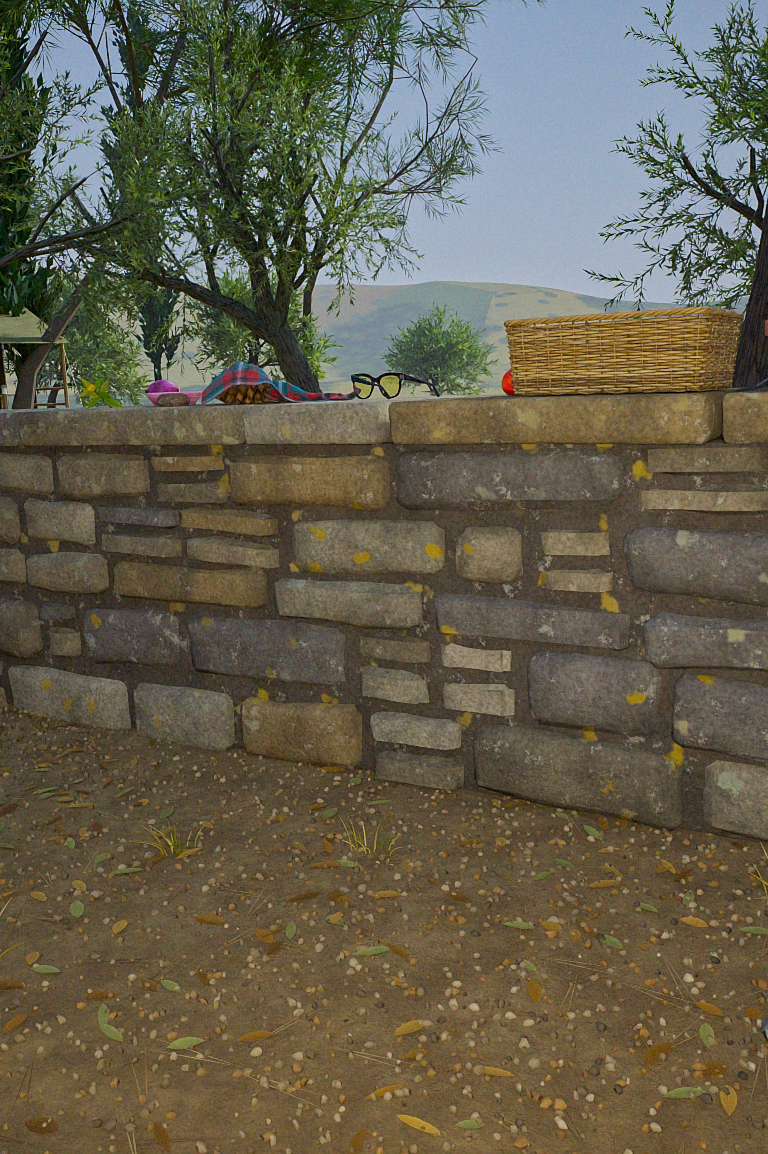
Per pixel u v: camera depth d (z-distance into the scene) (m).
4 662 2.416
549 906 1.415
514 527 1.685
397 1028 1.156
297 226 10.925
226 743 2.074
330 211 11.658
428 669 1.821
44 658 2.340
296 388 2.108
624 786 1.642
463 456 1.690
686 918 1.364
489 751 1.749
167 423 1.953
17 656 2.354
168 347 36.713
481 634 1.744
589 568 1.632
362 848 1.574
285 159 11.234
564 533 1.624
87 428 2.064
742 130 6.434
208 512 1.975
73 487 2.145
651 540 1.533
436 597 1.773
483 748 1.756
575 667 1.645
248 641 1.997
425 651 1.806
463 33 33.648
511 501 1.660
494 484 1.657
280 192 10.910
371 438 1.735
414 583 1.802
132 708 2.224
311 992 1.233
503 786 1.751
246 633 1.997
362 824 1.703
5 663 2.415
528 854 1.562
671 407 1.471
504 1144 0.973
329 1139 0.988
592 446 1.591
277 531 1.933
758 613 1.511
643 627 1.605
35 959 1.325
